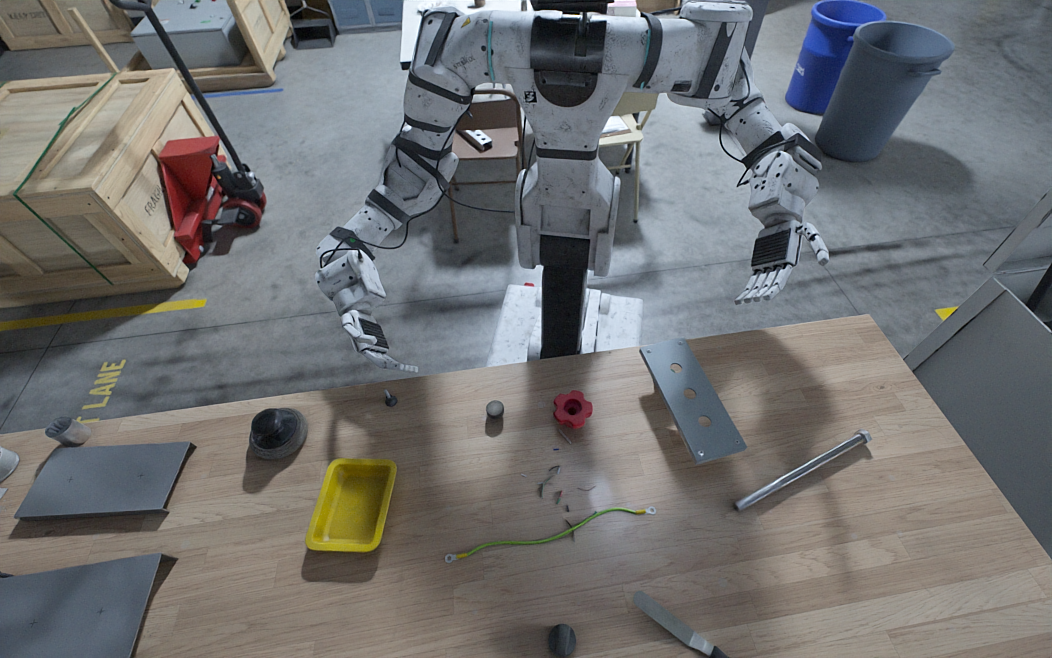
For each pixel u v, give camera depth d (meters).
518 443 0.867
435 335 2.119
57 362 2.052
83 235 2.003
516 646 0.679
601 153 2.971
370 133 3.140
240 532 0.778
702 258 2.397
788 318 2.157
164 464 0.827
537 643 0.681
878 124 2.669
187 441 0.852
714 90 0.754
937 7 4.332
